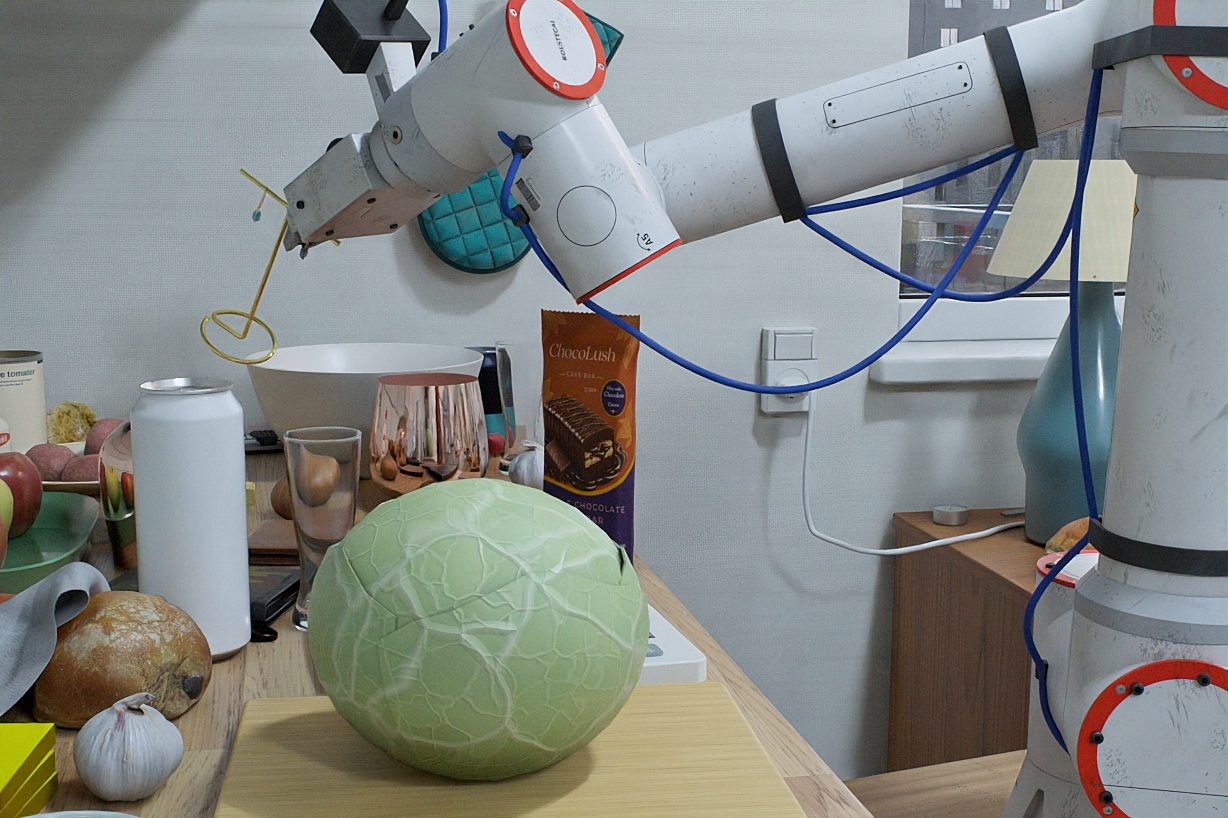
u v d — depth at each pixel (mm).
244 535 958
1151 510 921
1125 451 934
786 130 1055
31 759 729
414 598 671
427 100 1009
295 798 707
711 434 1782
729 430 1785
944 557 1677
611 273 981
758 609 1828
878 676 1870
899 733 1827
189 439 920
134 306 1643
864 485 1826
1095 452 1592
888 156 1050
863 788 1259
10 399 1530
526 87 962
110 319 1641
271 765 745
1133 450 928
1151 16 861
